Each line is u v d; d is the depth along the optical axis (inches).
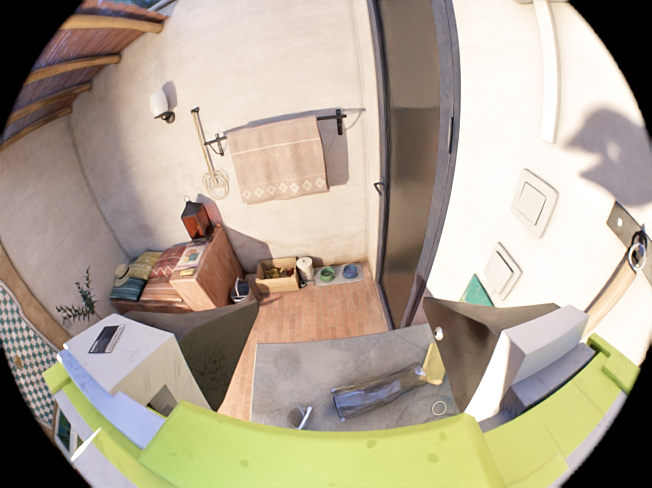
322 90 42.26
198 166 51.17
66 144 28.28
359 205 63.00
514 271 10.32
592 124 2.47
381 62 27.89
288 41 33.48
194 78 35.58
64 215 33.02
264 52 34.69
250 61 35.71
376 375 17.39
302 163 47.36
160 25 20.84
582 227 4.69
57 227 29.54
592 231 4.00
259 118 45.43
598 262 3.59
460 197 16.97
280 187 51.43
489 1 3.71
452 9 7.52
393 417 13.74
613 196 2.35
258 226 65.48
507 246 11.35
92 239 48.36
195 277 46.18
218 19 26.10
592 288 3.87
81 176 40.26
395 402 14.88
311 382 17.57
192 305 52.44
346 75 39.97
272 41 33.02
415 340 19.57
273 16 28.40
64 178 31.07
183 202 57.55
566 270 5.92
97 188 47.41
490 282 12.85
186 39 27.55
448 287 20.97
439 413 12.92
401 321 41.53
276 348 20.78
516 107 7.40
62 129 23.69
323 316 61.74
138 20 13.24
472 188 14.83
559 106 4.08
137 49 23.68
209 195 57.23
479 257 15.02
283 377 18.12
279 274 75.10
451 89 13.81
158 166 48.78
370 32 26.36
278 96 42.41
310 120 41.10
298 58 36.63
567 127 4.20
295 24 30.56
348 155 53.28
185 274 46.11
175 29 24.29
